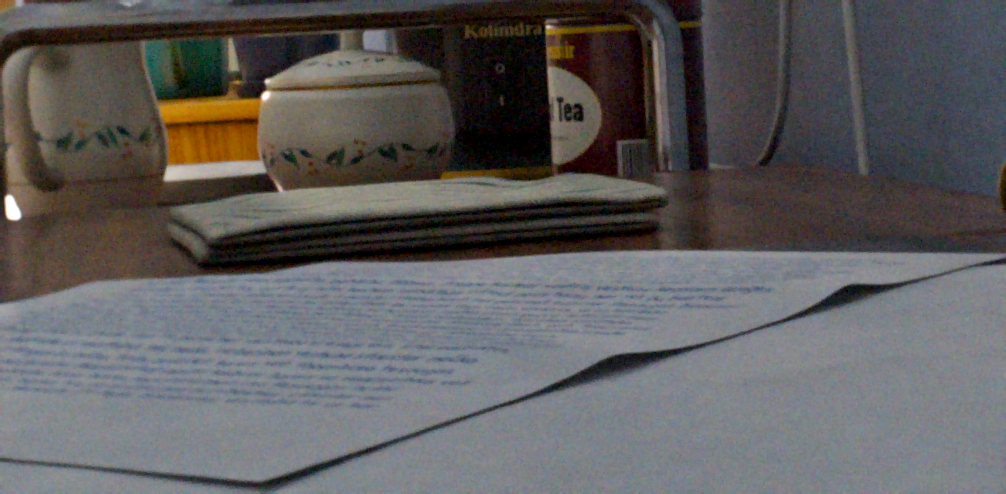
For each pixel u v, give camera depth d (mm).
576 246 674
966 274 510
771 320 442
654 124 1016
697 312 459
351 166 1051
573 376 389
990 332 414
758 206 783
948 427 333
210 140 2692
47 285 641
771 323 443
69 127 1042
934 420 337
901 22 1108
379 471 320
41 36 957
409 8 990
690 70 1075
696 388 369
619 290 490
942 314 442
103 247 756
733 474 312
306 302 512
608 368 396
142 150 1058
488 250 676
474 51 1265
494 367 390
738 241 663
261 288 536
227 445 339
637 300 478
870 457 319
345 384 389
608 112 1061
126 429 358
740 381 374
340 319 481
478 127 1265
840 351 402
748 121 1395
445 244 686
